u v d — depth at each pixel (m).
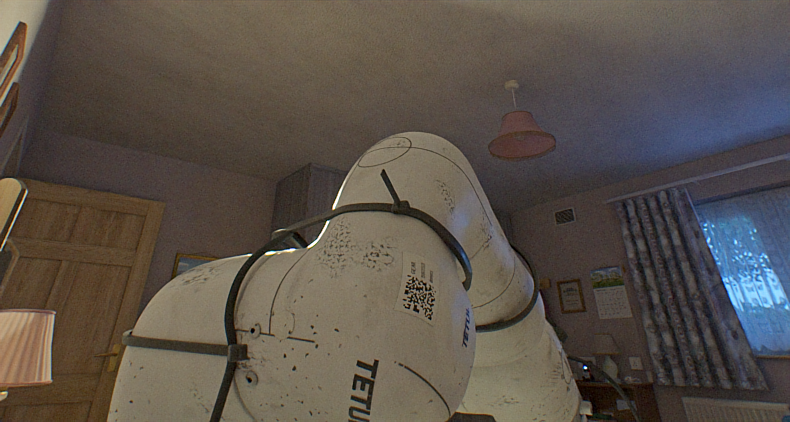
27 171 2.965
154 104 2.812
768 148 3.286
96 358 2.689
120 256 2.962
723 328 3.029
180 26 2.151
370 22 2.133
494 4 2.025
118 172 3.291
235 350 0.177
